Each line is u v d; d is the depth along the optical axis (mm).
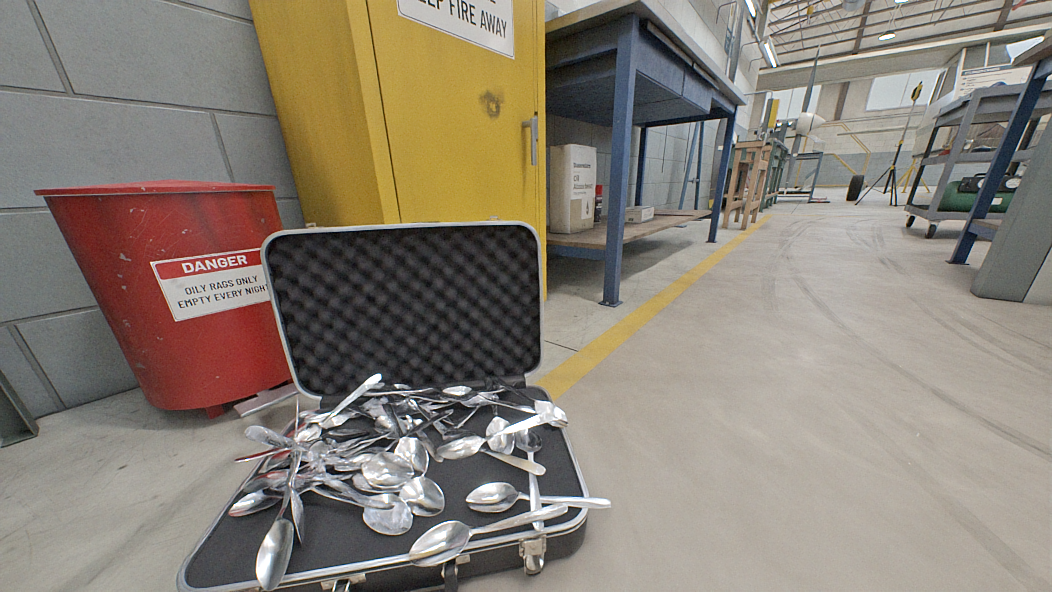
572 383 768
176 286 551
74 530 460
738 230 2963
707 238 2603
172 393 616
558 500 411
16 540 449
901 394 700
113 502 501
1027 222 1117
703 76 1436
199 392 623
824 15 12287
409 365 637
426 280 592
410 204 745
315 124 771
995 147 3960
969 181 2168
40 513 486
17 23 590
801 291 1345
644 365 835
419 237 580
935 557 402
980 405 661
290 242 544
